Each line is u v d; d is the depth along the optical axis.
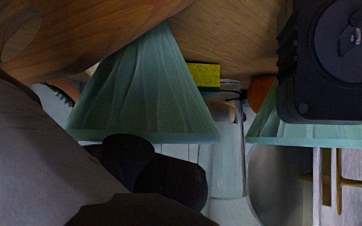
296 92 0.133
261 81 0.359
